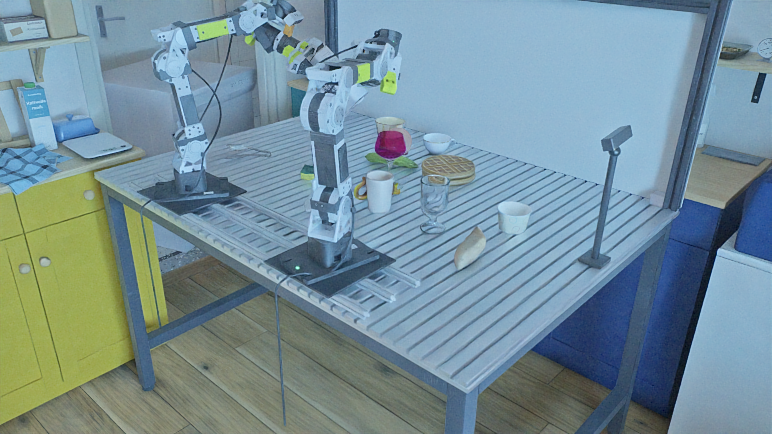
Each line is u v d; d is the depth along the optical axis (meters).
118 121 3.238
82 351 2.425
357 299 1.448
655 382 2.327
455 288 1.496
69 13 2.257
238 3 4.679
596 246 1.591
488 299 1.456
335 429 2.307
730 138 2.360
